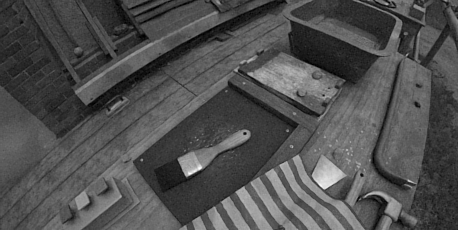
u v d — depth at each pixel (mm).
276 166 360
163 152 404
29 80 1033
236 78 515
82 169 1263
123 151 1367
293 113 434
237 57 2040
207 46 2208
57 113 1353
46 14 1617
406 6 1253
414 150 393
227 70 1906
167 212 337
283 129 433
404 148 399
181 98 1690
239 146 410
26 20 898
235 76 520
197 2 1937
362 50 404
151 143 434
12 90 946
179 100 1676
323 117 466
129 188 362
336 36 435
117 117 1582
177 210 329
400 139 415
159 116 1571
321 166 384
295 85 481
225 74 1869
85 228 271
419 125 438
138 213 334
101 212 287
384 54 392
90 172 1250
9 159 1287
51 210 1037
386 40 486
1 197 1036
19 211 990
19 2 900
